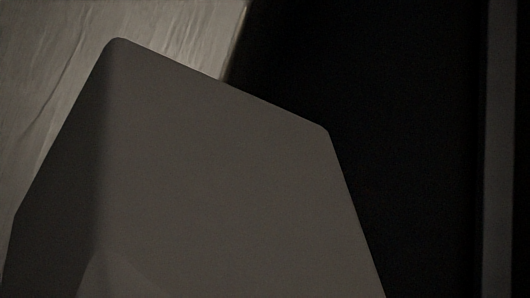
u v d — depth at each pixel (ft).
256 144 0.443
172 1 0.774
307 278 0.366
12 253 0.469
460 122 3.749
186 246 0.338
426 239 3.684
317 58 3.781
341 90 3.763
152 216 0.342
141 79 0.433
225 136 0.432
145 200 0.349
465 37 3.798
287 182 0.428
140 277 0.310
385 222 3.692
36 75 0.765
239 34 0.773
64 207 0.390
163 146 0.391
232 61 0.772
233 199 0.386
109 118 0.391
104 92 0.415
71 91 0.763
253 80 2.277
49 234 0.397
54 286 0.346
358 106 3.755
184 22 0.772
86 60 0.767
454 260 3.673
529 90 3.770
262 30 1.995
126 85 0.419
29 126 0.759
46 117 0.760
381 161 3.725
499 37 3.334
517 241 3.686
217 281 0.331
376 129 3.743
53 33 0.770
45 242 0.398
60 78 0.764
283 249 0.375
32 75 0.765
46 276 0.367
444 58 3.785
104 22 0.771
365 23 3.803
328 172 0.462
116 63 0.436
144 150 0.380
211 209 0.370
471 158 3.730
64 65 0.766
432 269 3.668
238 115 0.460
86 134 0.411
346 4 3.813
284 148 0.457
